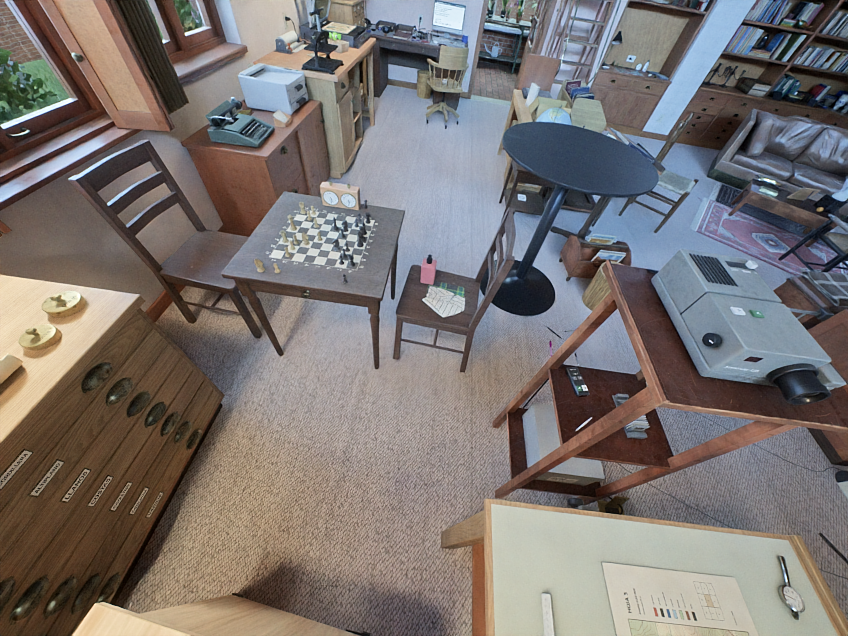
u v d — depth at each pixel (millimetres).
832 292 2331
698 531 754
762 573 715
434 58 4998
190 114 2000
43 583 862
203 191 2205
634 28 4567
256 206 2277
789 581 703
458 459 1650
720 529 764
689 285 685
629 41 4680
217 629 795
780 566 728
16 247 1253
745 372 604
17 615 815
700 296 654
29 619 856
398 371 1933
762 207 3581
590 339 2288
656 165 2306
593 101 2962
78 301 939
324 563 1321
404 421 1742
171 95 1733
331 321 2109
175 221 2004
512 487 1365
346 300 1429
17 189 1226
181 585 1228
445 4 4428
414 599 1284
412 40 4340
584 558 692
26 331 836
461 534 1031
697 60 4452
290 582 1271
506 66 7226
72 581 942
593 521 740
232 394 1721
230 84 2319
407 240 2756
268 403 1714
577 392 1123
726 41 4275
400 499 1502
